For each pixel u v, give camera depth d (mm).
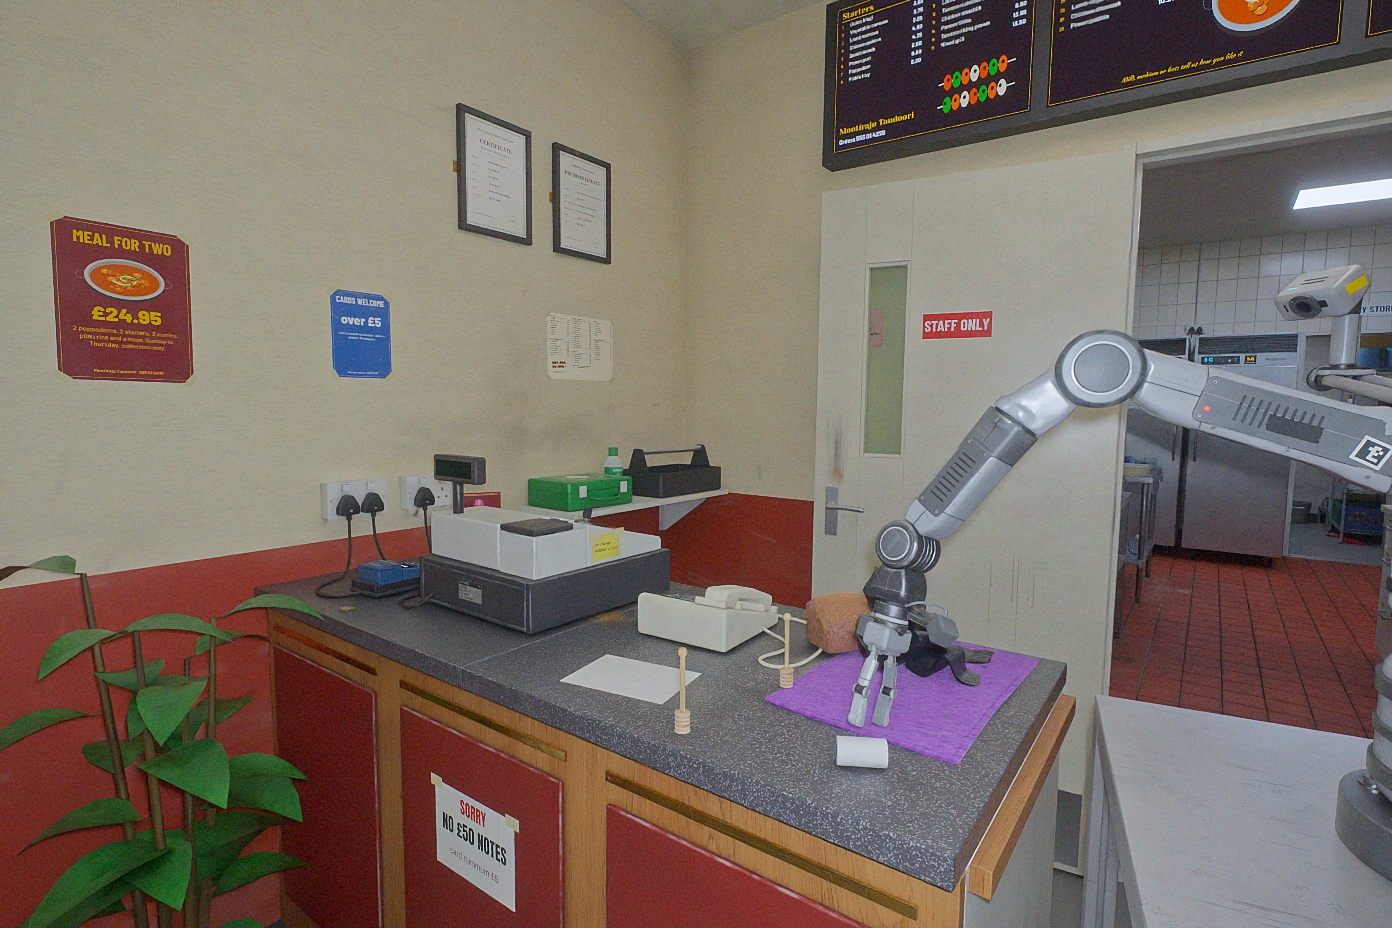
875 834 698
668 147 2611
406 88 1774
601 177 2326
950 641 748
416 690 1223
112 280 1326
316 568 1666
